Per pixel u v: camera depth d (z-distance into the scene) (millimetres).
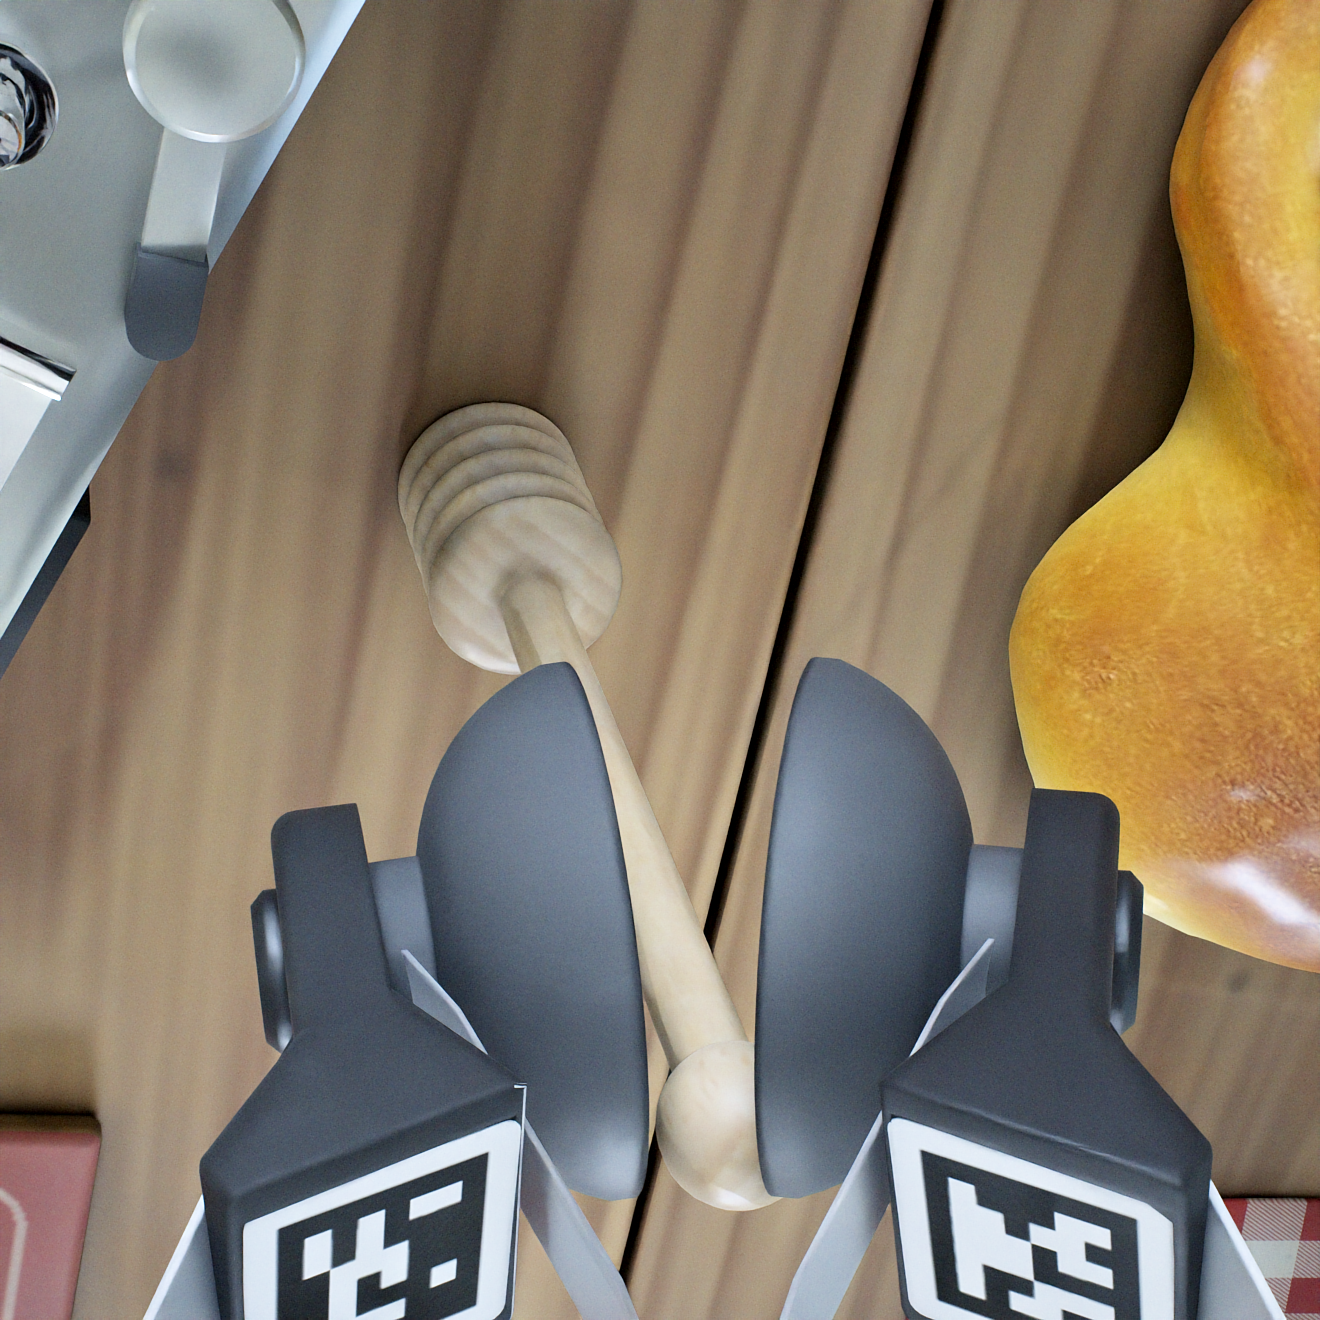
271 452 254
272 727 272
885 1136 143
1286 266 244
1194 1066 337
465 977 163
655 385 260
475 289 249
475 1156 142
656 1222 328
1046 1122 137
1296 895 268
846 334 263
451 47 235
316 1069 142
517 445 250
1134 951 166
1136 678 262
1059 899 157
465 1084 140
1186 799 265
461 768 168
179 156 162
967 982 163
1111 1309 141
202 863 279
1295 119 244
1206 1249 139
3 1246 296
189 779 273
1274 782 259
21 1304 301
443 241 246
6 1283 299
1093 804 168
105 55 159
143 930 282
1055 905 157
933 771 168
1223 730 258
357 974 151
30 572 178
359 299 247
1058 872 160
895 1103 141
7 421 170
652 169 247
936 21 248
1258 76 244
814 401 266
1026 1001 147
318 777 277
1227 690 257
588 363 257
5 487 174
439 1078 141
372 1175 138
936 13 248
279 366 249
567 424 260
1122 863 277
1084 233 263
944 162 255
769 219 253
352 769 277
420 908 168
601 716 216
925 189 256
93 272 167
